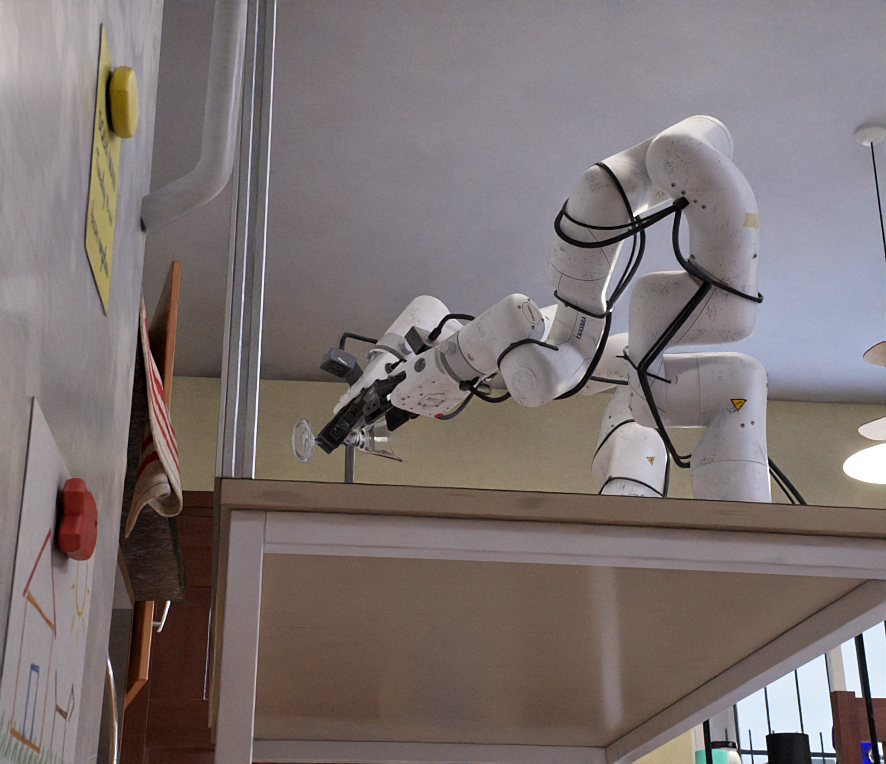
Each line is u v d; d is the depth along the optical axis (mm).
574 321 2010
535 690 2133
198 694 5237
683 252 4761
